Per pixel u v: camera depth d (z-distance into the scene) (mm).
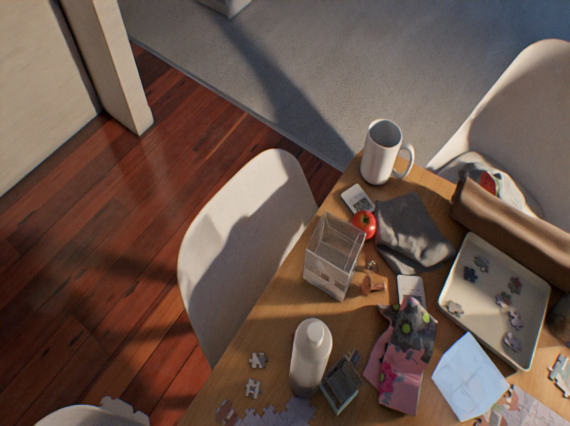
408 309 703
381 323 760
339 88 2303
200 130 2102
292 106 2213
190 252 799
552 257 770
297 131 2107
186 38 2556
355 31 2625
